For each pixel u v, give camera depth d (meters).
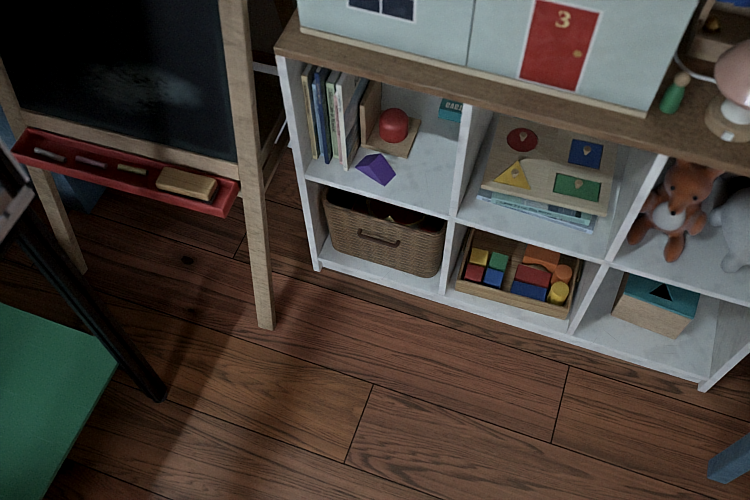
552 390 1.687
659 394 1.679
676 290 1.594
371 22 1.142
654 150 1.095
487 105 1.138
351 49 1.192
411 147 1.519
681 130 1.099
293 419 1.661
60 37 1.292
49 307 1.810
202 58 1.227
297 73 1.289
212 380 1.710
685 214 1.318
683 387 1.686
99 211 1.951
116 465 1.614
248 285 1.834
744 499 1.560
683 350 1.651
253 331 1.771
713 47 1.144
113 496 1.581
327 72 1.321
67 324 1.787
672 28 0.966
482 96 1.138
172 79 1.282
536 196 1.405
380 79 1.172
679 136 1.093
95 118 1.418
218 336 1.765
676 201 1.261
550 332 1.692
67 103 1.411
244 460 1.616
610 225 1.420
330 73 1.333
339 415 1.664
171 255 1.880
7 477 1.377
